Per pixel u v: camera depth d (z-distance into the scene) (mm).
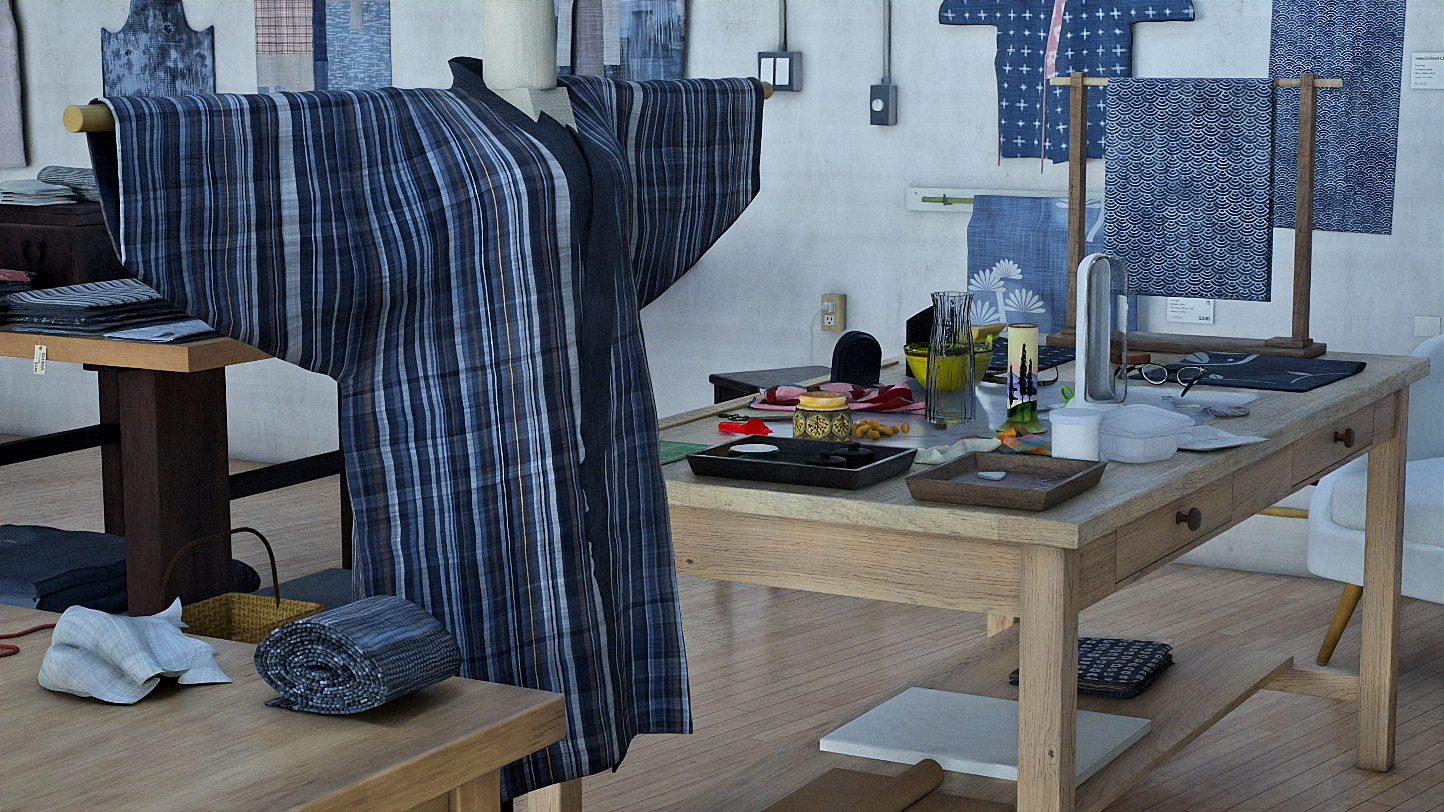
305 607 5290
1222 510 3625
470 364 2419
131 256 2089
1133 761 4004
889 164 6710
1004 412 3874
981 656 4688
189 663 2047
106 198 2088
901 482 3271
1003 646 4765
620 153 2632
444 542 2442
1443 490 5067
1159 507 3257
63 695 1998
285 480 5626
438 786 1851
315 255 2288
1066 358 4496
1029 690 3090
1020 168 6513
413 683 1928
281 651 1953
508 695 1993
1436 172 5955
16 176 8431
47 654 1996
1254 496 3760
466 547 2440
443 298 2407
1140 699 4379
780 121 6867
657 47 6956
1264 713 4999
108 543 5540
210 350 4809
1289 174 6140
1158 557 3387
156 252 2117
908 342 4278
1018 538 3037
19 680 2046
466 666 2461
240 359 4889
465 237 2405
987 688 4457
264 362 7967
